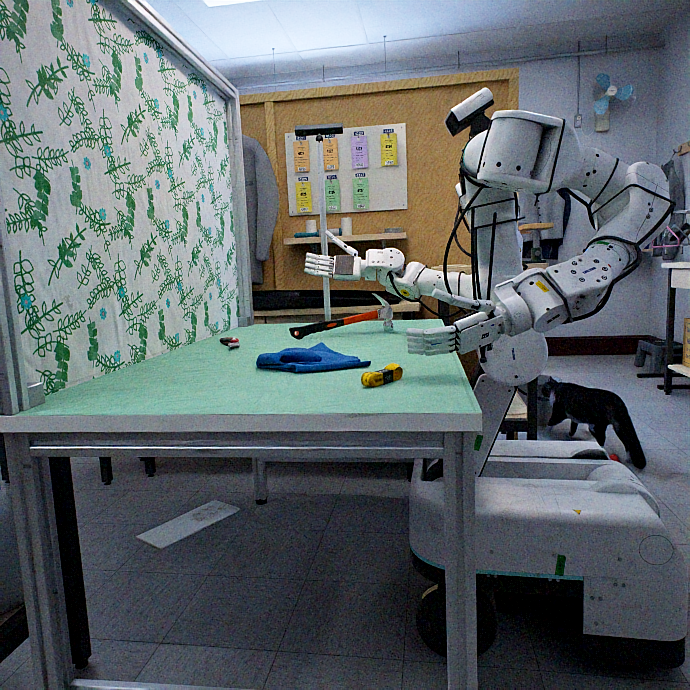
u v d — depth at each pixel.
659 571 1.147
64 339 1.049
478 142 1.170
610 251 1.027
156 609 1.528
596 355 5.080
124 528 2.024
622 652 1.187
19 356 0.876
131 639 1.409
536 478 1.484
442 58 4.960
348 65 5.074
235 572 1.696
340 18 4.121
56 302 1.029
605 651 1.194
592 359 4.894
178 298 1.549
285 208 2.847
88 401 0.933
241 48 4.596
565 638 1.343
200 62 1.652
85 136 1.133
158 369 1.215
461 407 0.790
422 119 2.680
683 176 4.291
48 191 1.015
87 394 0.989
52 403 0.930
